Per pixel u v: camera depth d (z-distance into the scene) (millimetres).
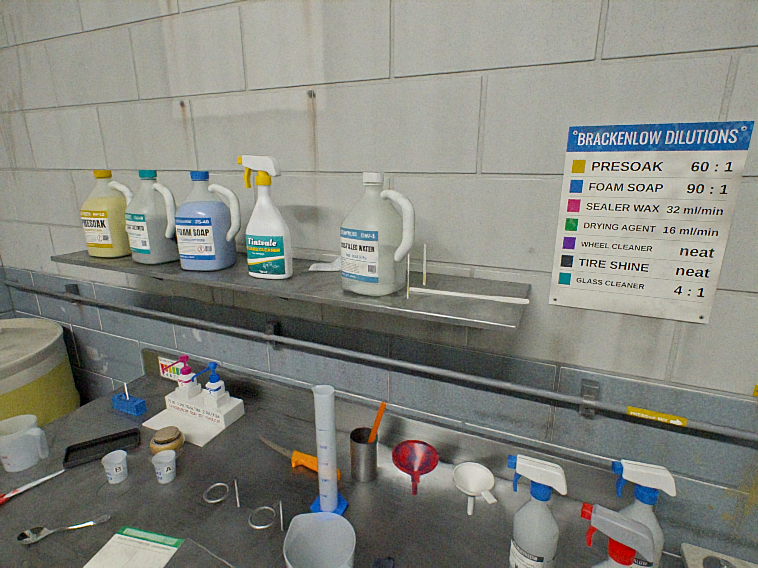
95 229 1115
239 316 1287
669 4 692
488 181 882
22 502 953
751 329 758
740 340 769
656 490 699
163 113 1206
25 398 1373
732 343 775
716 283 757
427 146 916
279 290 853
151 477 1027
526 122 824
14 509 934
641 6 707
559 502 949
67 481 1015
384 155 962
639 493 699
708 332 787
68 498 964
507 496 966
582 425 930
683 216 752
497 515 915
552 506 938
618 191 784
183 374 1266
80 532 875
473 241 927
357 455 990
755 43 661
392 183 975
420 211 960
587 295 853
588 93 769
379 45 903
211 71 1101
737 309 759
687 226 754
